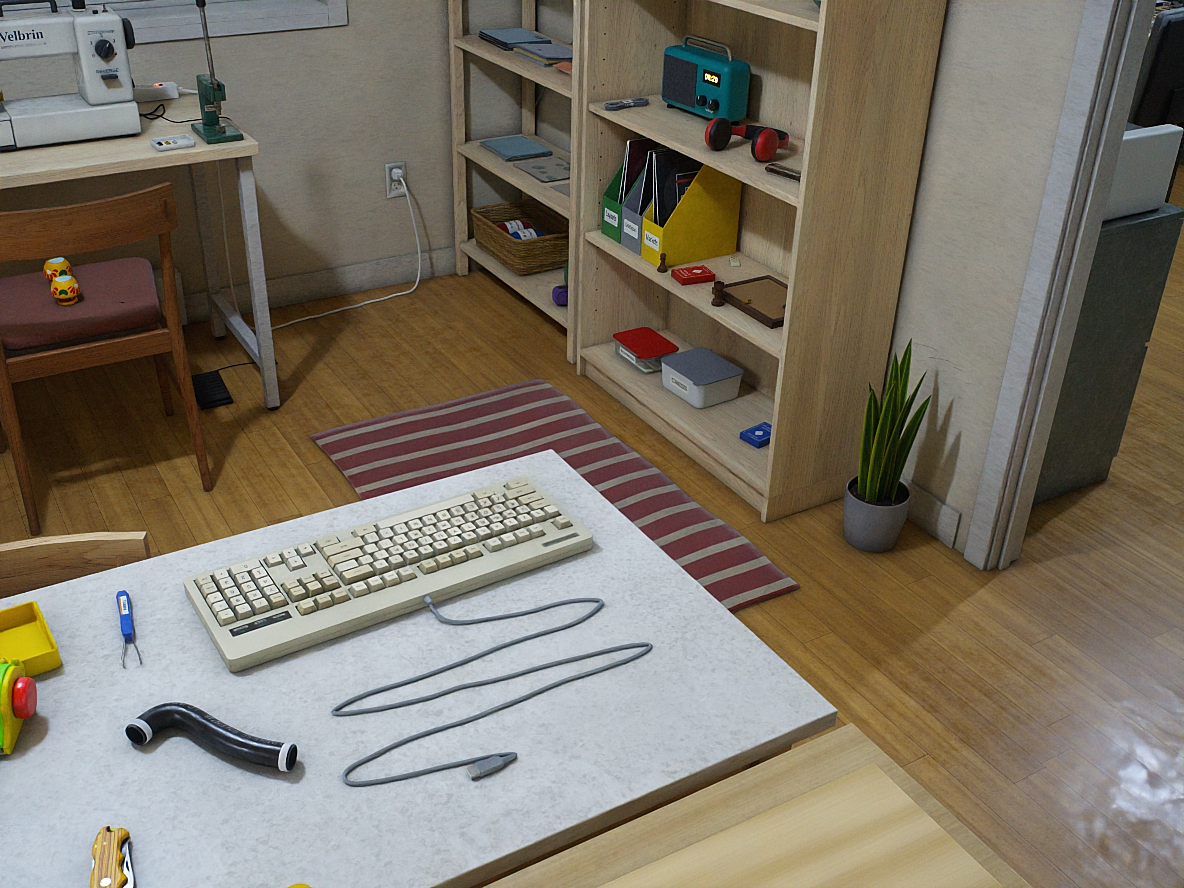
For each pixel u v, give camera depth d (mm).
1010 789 2170
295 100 3665
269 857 1052
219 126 2930
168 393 3249
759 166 2709
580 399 3425
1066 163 2293
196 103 3238
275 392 3298
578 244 3434
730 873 966
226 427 3238
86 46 2820
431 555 1413
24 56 2784
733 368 3240
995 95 2415
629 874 963
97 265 3008
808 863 977
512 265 3894
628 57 3153
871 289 2722
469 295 4048
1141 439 3303
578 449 3164
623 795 1125
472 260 4228
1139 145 2607
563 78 3366
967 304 2614
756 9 2489
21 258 2471
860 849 990
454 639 1314
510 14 3897
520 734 1191
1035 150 2364
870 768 1070
